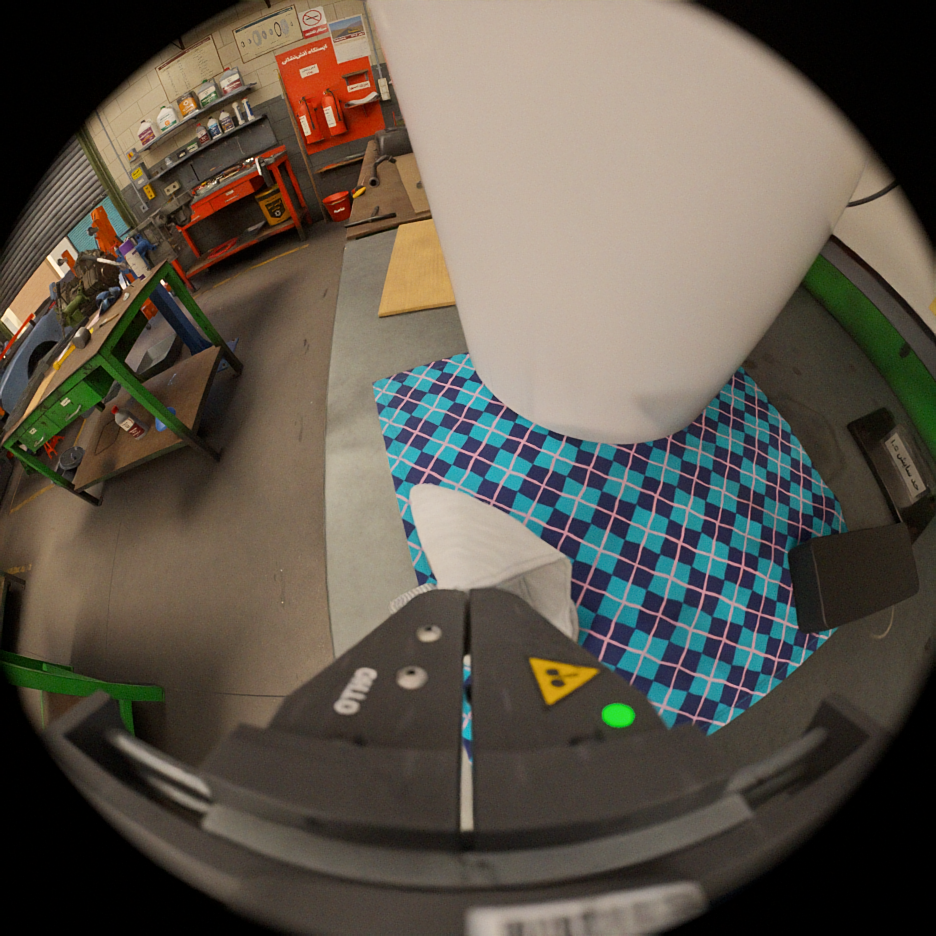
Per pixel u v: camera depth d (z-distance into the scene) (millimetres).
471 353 240
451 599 100
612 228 91
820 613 119
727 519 182
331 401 271
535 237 109
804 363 237
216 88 1280
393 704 53
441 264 352
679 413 183
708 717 128
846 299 239
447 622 86
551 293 129
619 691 55
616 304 118
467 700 78
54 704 583
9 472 1960
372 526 212
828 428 200
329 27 1219
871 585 114
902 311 165
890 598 104
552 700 54
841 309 252
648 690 143
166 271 1072
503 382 215
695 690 137
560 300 129
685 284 100
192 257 2689
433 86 73
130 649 957
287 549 1150
